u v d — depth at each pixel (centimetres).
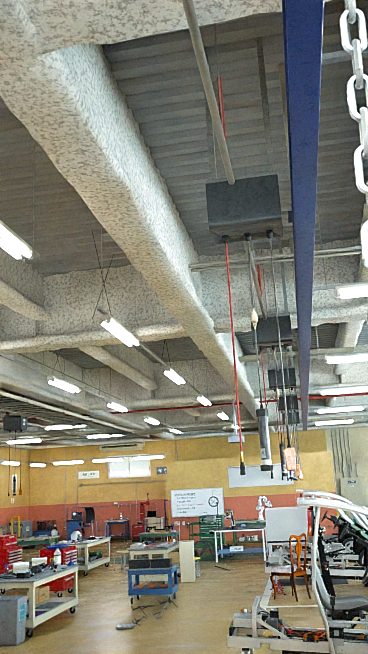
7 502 2389.6
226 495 2104.6
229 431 2474.7
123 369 1229.2
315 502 599.9
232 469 2120.7
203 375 1476.0
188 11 245.1
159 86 475.2
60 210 672.7
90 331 826.3
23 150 552.7
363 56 293.1
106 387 1513.3
